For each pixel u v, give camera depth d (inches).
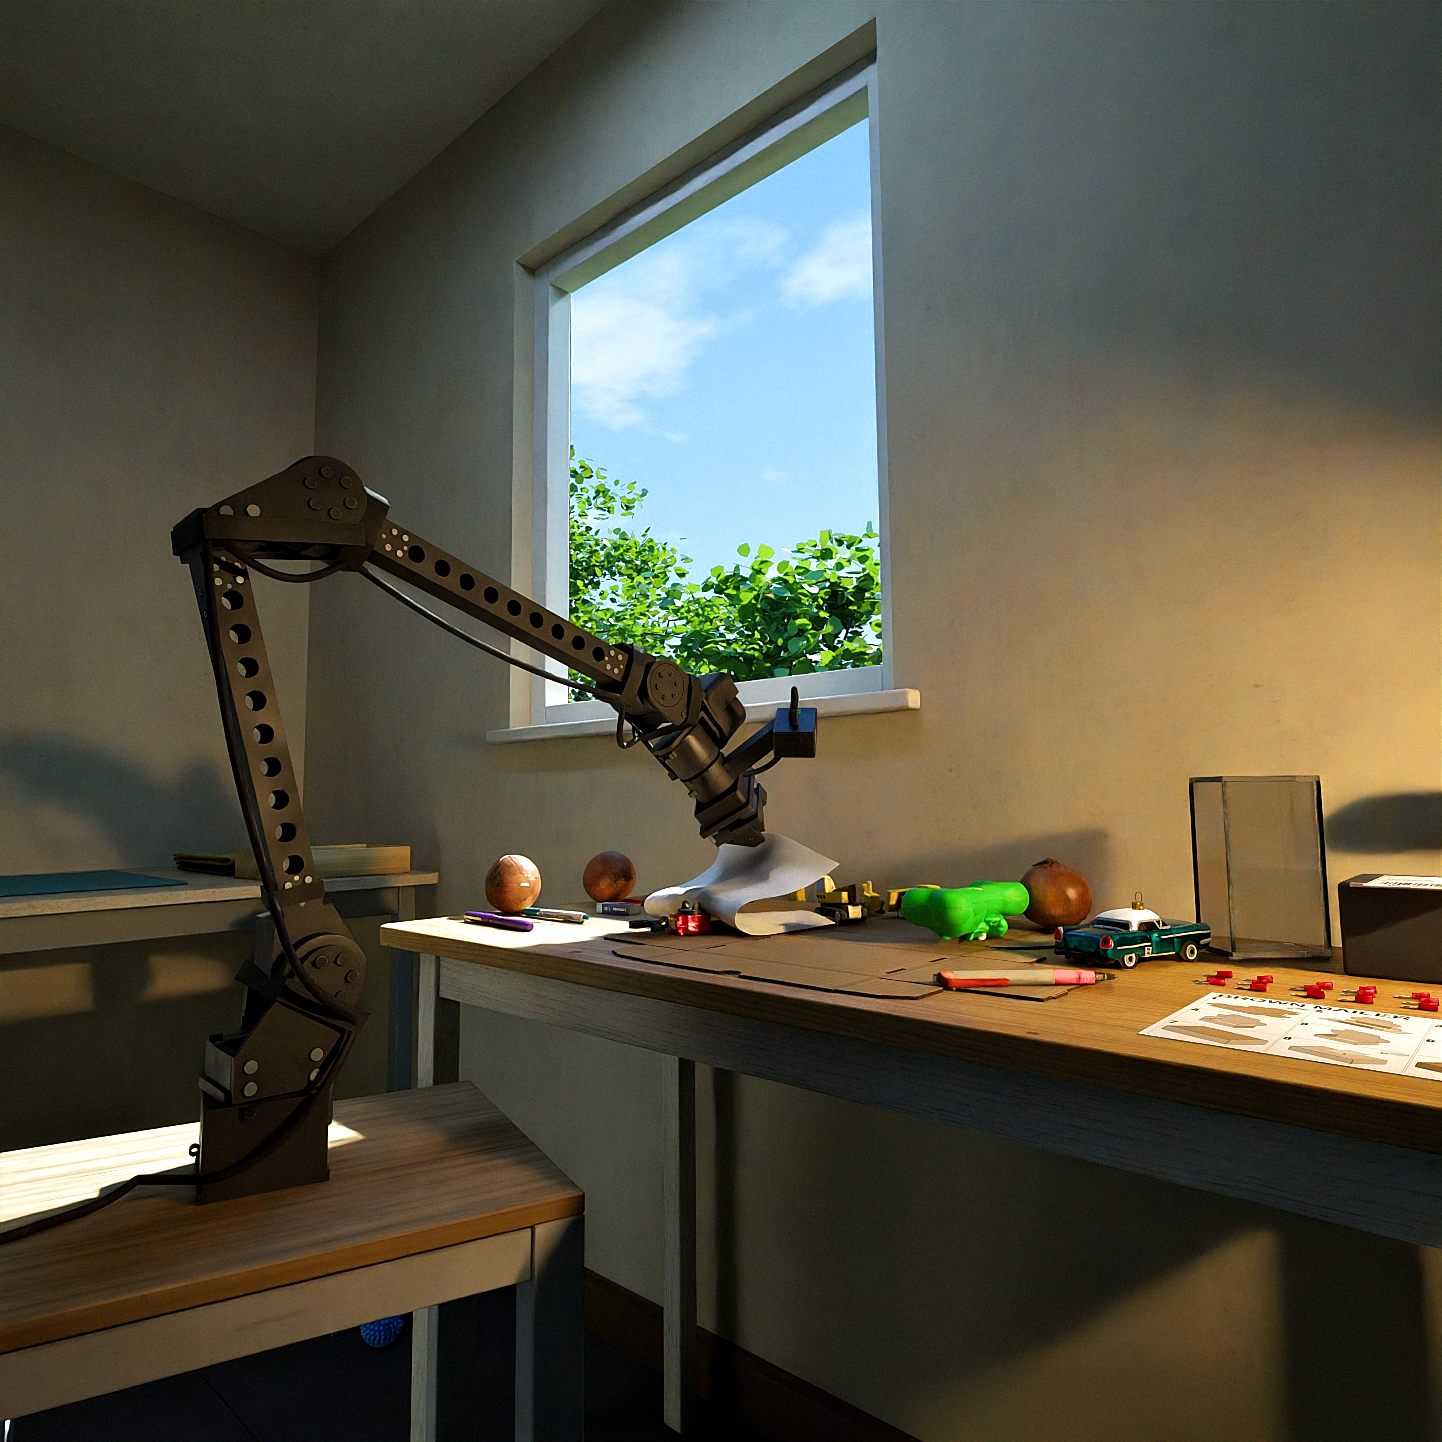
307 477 29.76
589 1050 65.12
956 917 34.01
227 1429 53.30
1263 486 38.66
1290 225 38.57
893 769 49.86
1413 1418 33.53
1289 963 31.78
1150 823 40.86
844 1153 50.46
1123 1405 40.14
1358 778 35.82
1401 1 36.42
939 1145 46.71
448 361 83.87
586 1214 64.28
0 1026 78.68
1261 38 39.76
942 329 49.48
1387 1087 18.22
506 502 76.23
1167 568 41.03
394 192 92.90
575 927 42.53
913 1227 47.41
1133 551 42.06
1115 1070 20.89
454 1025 43.59
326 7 71.26
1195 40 41.60
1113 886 41.76
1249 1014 24.31
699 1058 31.86
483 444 79.11
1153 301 42.14
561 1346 26.52
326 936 29.48
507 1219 26.07
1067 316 44.84
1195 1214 38.71
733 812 41.41
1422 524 34.95
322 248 102.15
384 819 86.63
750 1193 54.67
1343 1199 19.39
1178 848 40.02
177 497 91.66
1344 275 37.16
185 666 91.15
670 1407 52.83
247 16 72.01
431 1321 36.19
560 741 69.47
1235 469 39.42
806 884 39.40
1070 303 44.78
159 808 88.63
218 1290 22.55
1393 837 34.97
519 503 76.21
